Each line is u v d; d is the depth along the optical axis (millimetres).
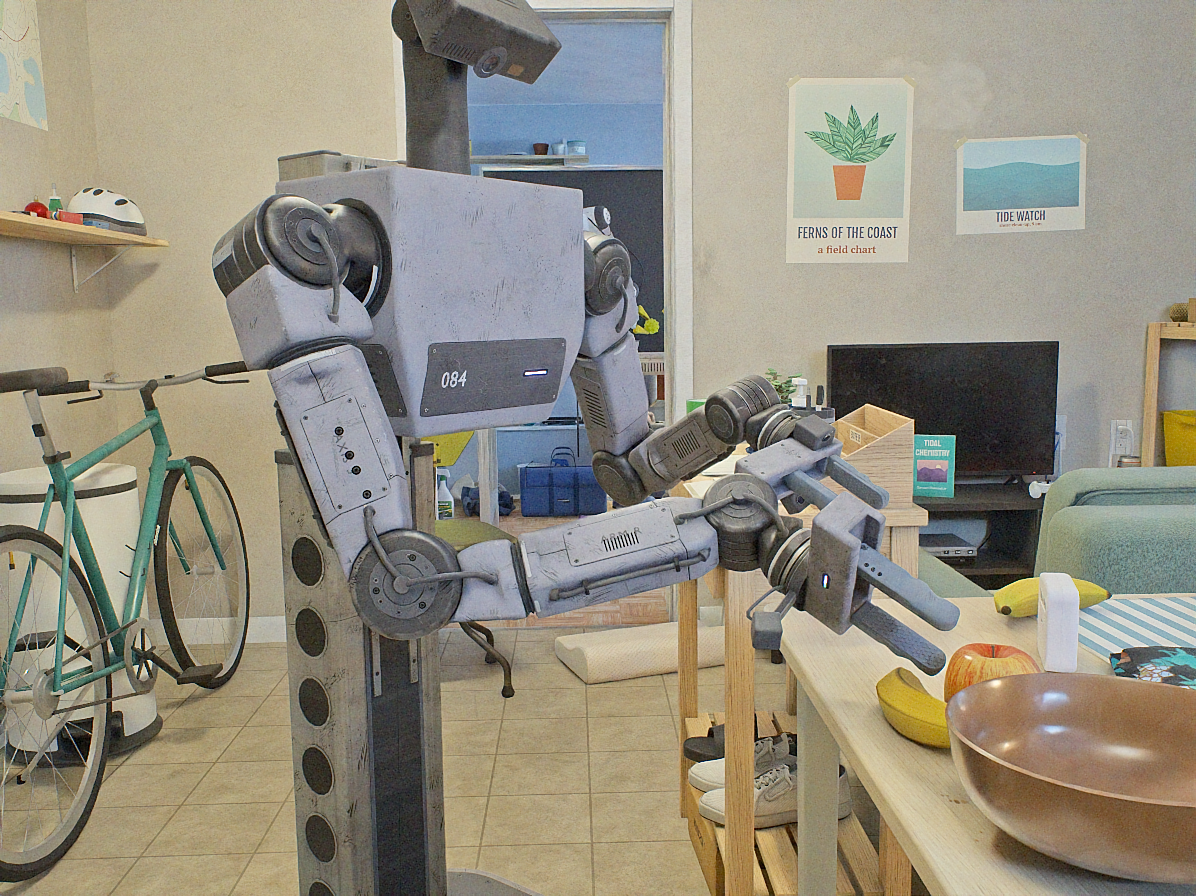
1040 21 3413
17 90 2904
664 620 3769
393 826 1348
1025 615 1159
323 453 959
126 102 3366
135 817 2344
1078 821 594
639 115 6229
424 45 1061
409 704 1355
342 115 3389
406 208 1039
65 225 2651
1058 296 3527
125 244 3188
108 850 2202
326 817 1317
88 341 3294
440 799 1411
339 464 959
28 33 2971
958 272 3507
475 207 1111
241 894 2024
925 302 3517
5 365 2814
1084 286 3525
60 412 3107
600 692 3064
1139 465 3229
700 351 3516
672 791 2426
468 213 1104
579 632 3642
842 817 1806
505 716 2892
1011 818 629
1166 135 3470
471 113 6201
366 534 951
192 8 3336
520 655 3406
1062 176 3476
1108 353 3555
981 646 866
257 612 3586
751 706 1535
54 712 2133
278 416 979
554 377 1240
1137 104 3455
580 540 972
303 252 966
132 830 2285
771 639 893
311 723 1314
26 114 2949
